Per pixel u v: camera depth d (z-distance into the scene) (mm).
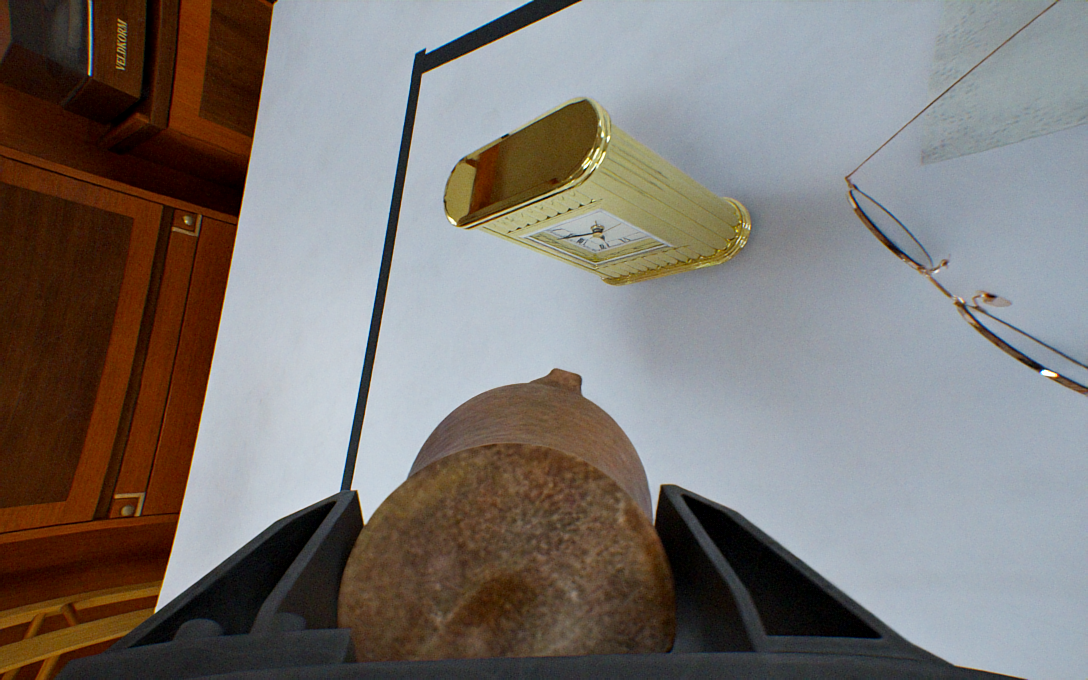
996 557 236
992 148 256
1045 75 252
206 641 56
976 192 256
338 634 56
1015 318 242
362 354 613
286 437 713
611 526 102
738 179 333
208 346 1477
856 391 275
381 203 630
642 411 355
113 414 1360
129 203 1348
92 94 1364
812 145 307
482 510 103
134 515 1413
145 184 1668
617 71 412
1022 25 260
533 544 103
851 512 269
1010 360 240
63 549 1635
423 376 528
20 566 1596
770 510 294
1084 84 245
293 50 888
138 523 1414
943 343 255
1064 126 245
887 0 295
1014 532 234
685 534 104
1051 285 237
